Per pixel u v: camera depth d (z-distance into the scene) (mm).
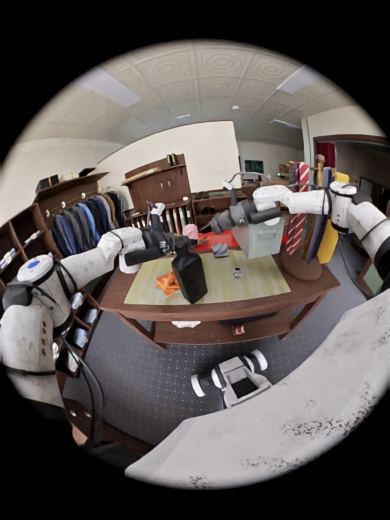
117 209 1748
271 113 1086
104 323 1321
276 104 718
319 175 256
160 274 649
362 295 811
